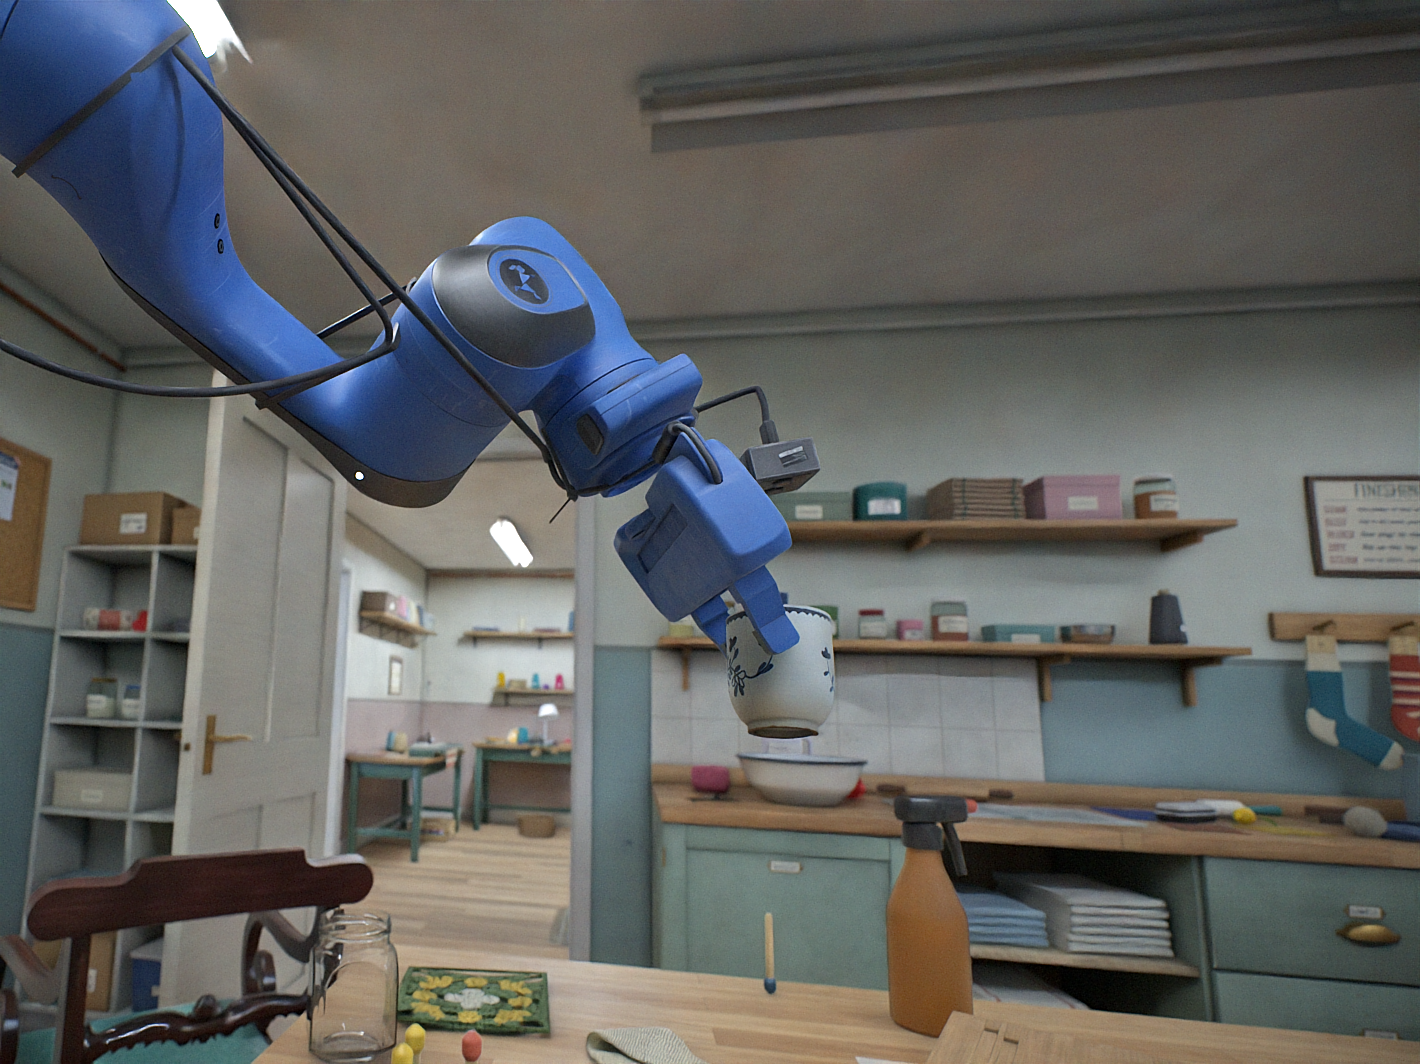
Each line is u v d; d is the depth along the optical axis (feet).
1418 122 6.027
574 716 9.119
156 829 9.203
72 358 9.871
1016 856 7.916
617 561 9.158
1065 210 7.207
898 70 5.289
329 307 9.483
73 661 9.518
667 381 1.467
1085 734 8.021
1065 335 8.641
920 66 5.272
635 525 1.665
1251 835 6.051
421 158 6.826
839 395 8.986
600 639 9.057
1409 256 7.710
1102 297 8.631
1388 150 6.326
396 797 24.200
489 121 6.364
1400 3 4.971
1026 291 8.580
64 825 9.379
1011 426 8.599
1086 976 7.266
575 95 6.061
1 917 8.788
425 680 27.157
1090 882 6.769
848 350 9.045
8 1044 4.692
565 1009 2.610
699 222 7.578
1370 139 6.217
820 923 6.288
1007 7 5.184
